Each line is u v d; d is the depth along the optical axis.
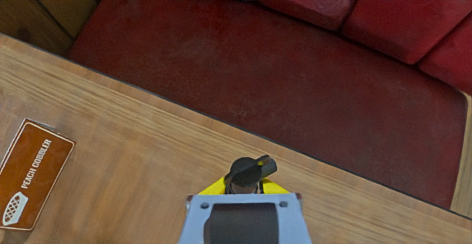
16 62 0.395
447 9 0.474
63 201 0.340
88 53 0.728
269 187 0.237
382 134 0.649
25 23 0.591
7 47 0.403
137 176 0.347
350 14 0.632
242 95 0.685
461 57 0.556
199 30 0.733
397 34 0.601
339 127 0.654
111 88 0.377
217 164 0.348
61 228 0.331
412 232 0.318
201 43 0.724
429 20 0.521
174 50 0.720
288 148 0.352
